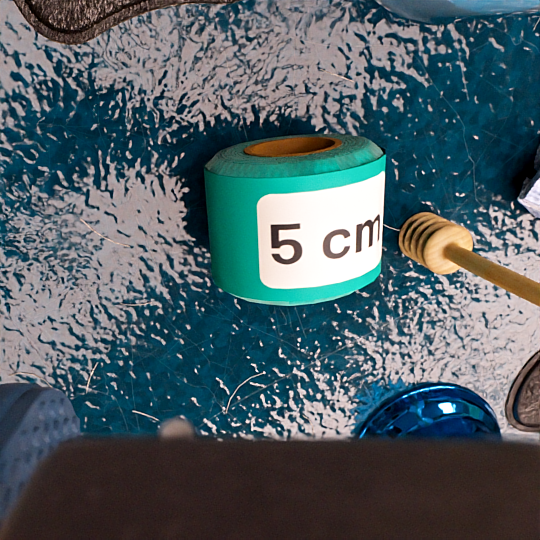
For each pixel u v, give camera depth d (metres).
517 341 0.336
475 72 0.277
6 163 0.261
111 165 0.268
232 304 0.301
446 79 0.276
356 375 0.328
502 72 0.279
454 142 0.288
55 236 0.275
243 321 0.306
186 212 0.280
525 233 0.312
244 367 0.316
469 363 0.336
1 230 0.271
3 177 0.263
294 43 0.261
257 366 0.317
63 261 0.280
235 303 0.301
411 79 0.274
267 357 0.316
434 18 0.250
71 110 0.257
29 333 0.291
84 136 0.261
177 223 0.282
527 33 0.275
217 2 0.250
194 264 0.290
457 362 0.335
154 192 0.275
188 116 0.265
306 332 0.314
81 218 0.274
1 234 0.271
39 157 0.262
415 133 0.283
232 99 0.265
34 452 0.107
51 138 0.260
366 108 0.276
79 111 0.257
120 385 0.309
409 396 0.335
